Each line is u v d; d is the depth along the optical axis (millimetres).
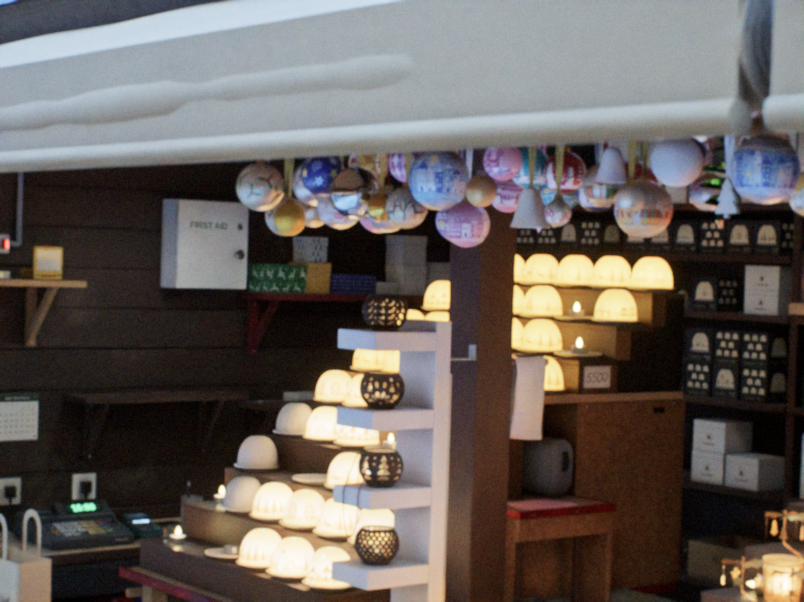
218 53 1763
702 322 5529
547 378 3806
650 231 2536
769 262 4993
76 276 5474
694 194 2594
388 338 3138
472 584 3417
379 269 6248
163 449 5703
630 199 2309
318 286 5873
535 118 1359
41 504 5429
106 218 5533
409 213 2699
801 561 2964
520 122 1372
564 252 5697
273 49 1681
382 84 1538
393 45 1526
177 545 3952
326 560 3463
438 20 1475
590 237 5630
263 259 5925
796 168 2110
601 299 3978
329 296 5862
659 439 4022
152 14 3496
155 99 1858
